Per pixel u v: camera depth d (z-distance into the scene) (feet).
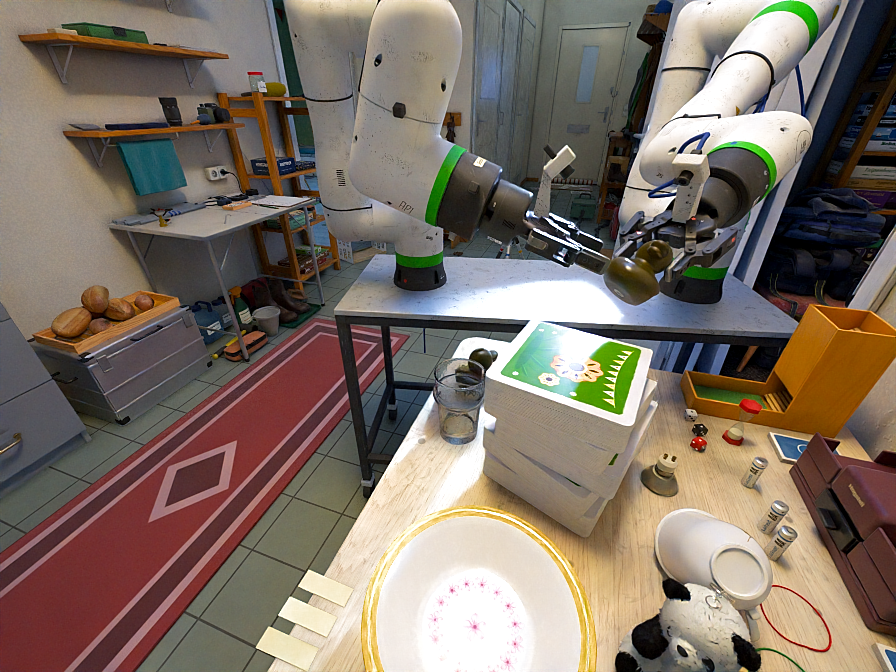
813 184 7.142
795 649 1.244
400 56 1.290
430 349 7.146
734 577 1.142
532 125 20.825
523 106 17.536
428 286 3.482
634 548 1.524
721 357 5.861
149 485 4.587
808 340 1.948
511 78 14.562
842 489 1.499
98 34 5.008
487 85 11.602
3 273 5.020
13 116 4.855
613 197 15.542
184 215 6.432
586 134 20.250
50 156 5.253
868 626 1.289
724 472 1.838
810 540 1.554
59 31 4.686
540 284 3.625
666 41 6.040
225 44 7.342
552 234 1.572
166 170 6.136
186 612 3.464
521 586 1.371
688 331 2.957
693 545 1.218
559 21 18.310
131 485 4.586
